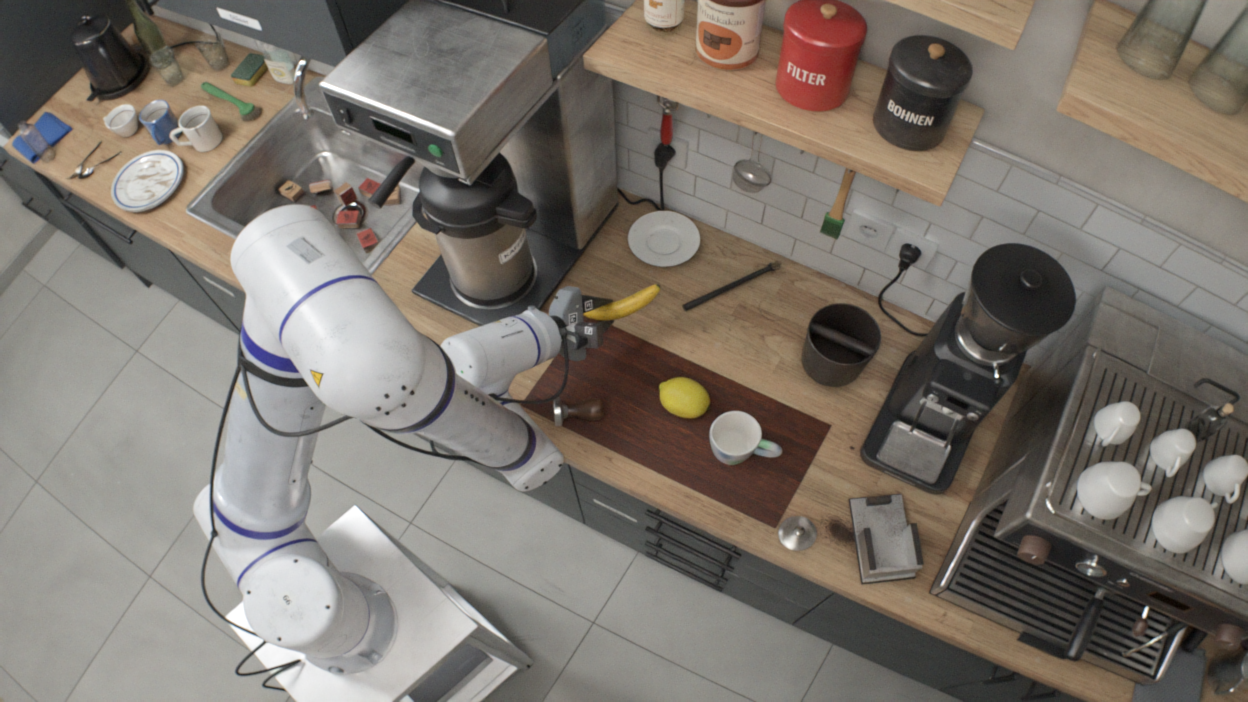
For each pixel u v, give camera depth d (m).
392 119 1.166
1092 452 1.149
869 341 1.631
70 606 2.298
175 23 2.236
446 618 1.491
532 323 1.472
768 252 1.811
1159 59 0.893
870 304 1.749
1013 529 1.159
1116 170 1.169
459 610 1.499
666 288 1.771
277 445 1.118
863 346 1.579
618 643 2.285
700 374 1.677
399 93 1.168
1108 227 1.261
